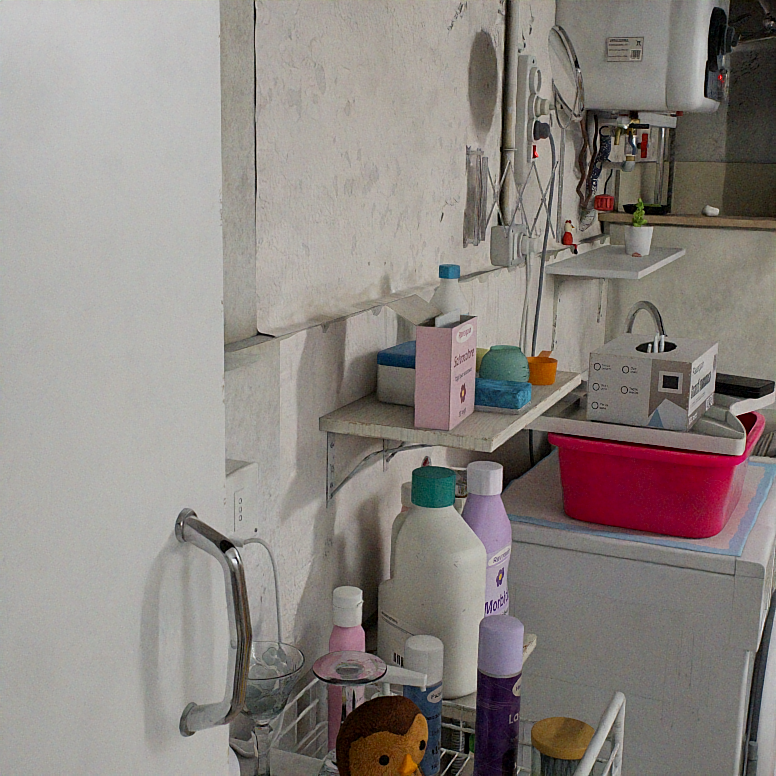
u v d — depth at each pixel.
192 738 0.558
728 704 1.790
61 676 0.458
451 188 1.900
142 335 0.486
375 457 1.638
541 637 1.894
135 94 0.464
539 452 2.500
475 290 1.978
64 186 0.429
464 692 1.470
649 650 1.823
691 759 1.830
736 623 1.759
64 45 0.421
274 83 1.317
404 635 1.494
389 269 1.691
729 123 3.684
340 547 1.554
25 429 0.423
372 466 1.630
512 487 2.066
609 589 1.832
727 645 1.772
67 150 0.429
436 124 1.805
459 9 1.847
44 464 0.435
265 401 1.313
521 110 2.181
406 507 1.622
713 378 1.966
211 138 0.520
